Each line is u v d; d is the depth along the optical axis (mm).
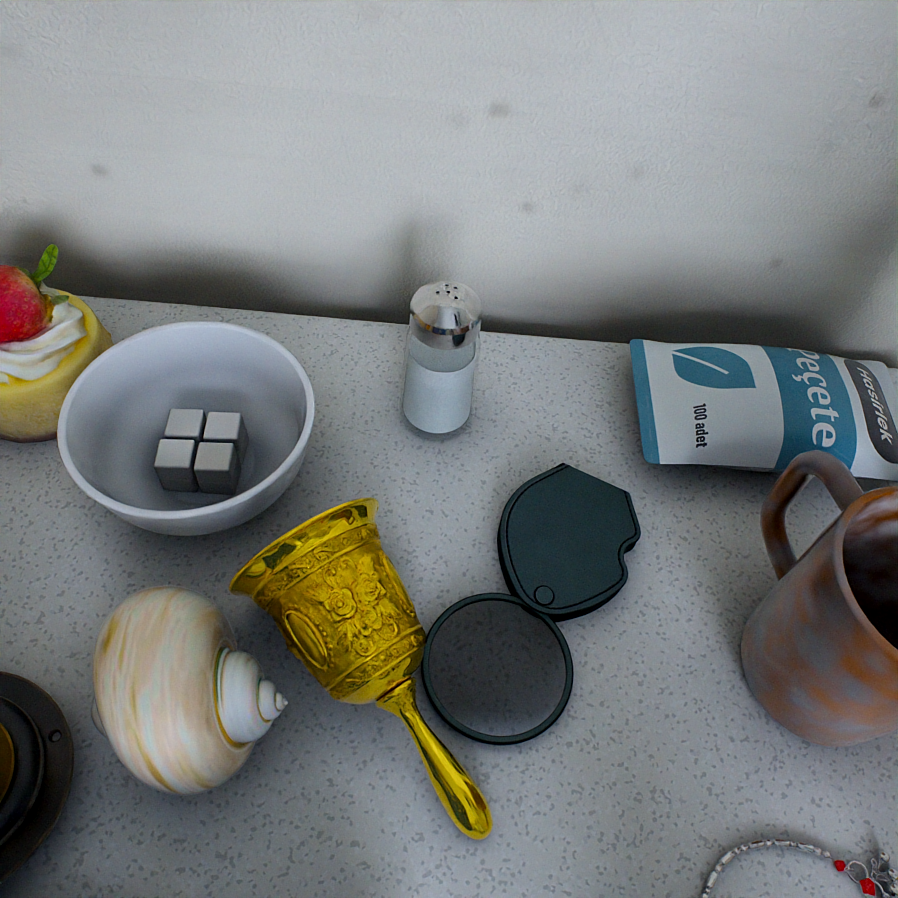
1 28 322
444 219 399
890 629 326
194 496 351
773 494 328
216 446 342
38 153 374
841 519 266
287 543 278
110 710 245
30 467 361
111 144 369
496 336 436
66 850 269
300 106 349
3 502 349
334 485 369
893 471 371
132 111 354
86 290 454
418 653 290
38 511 347
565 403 411
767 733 315
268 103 348
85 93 346
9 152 374
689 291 434
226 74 337
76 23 319
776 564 337
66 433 315
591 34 315
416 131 357
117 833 273
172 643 256
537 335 469
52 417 358
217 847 274
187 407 373
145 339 349
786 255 408
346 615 278
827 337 459
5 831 253
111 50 329
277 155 372
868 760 311
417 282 437
